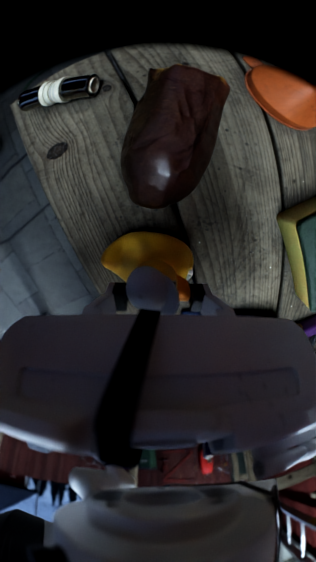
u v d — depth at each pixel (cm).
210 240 16.5
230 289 20.8
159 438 5.3
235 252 17.3
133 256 14.0
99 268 18.5
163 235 14.0
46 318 9.1
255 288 20.5
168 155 7.0
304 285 16.2
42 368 6.9
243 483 5.9
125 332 8.6
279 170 10.1
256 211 13.7
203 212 14.4
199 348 8.2
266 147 8.4
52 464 289.8
